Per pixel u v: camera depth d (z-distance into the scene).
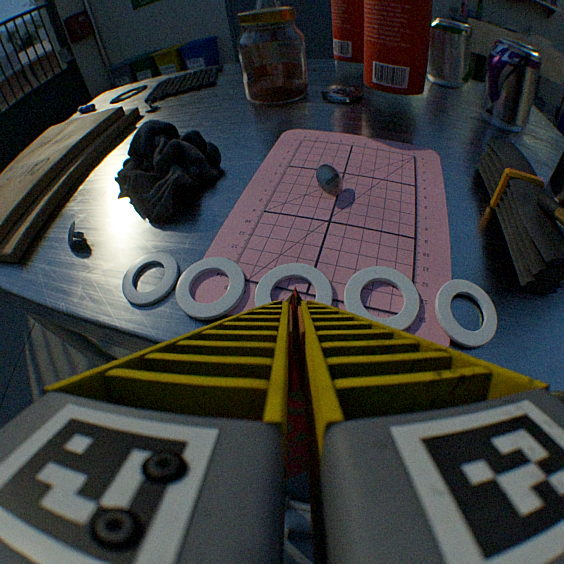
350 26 0.259
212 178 0.203
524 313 0.120
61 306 0.157
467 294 0.128
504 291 0.129
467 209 0.165
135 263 0.164
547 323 0.114
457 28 0.226
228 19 2.222
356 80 0.315
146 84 0.442
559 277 0.109
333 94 0.269
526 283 0.120
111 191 0.222
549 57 1.191
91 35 2.281
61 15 1.719
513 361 0.108
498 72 0.183
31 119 1.986
